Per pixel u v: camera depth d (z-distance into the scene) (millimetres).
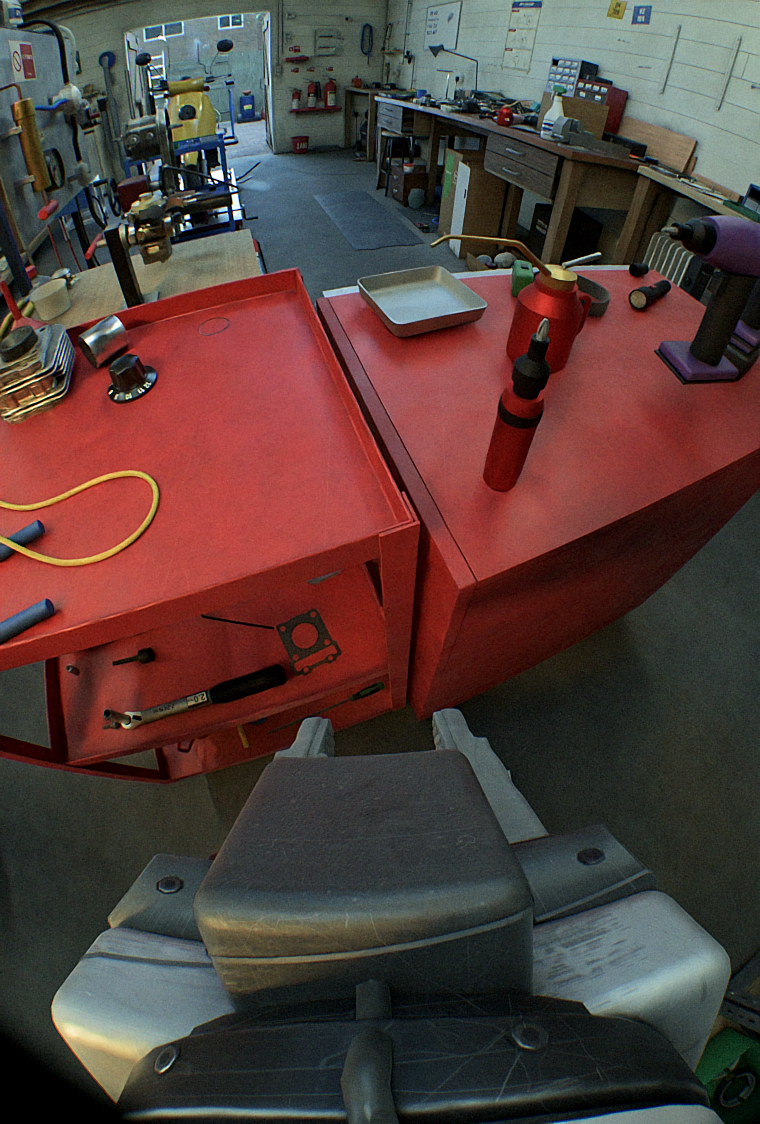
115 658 515
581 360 519
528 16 2174
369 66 4338
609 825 818
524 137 1706
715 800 849
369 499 339
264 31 3801
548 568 375
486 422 425
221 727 481
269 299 520
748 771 896
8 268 1942
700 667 1104
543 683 1053
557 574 406
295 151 4729
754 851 742
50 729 399
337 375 407
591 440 427
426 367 471
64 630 204
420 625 488
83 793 668
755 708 1020
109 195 812
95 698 469
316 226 2846
